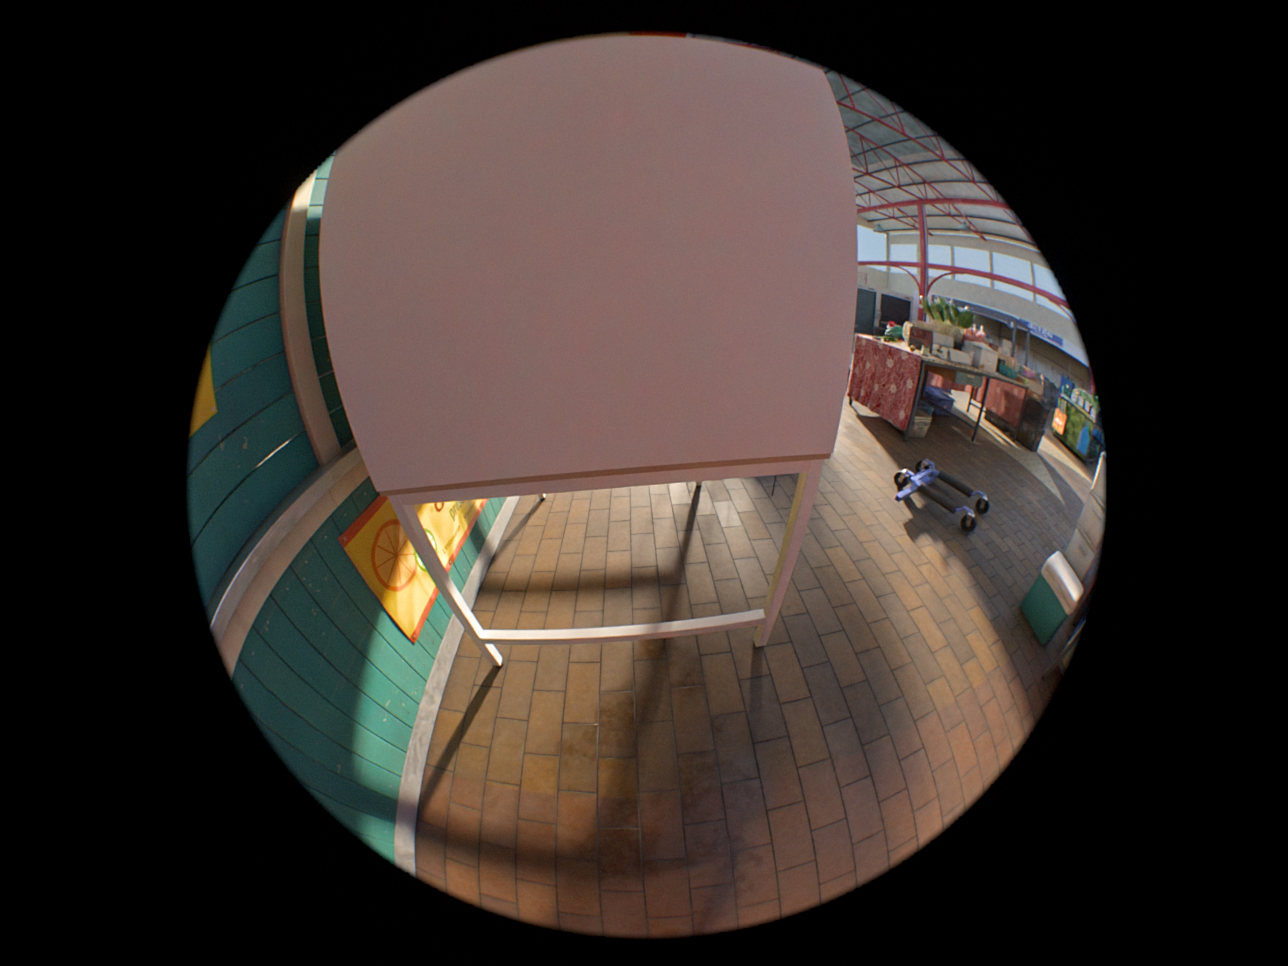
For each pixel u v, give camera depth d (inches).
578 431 24.21
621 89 10.63
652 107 11.82
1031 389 87.47
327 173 10.51
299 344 18.37
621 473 26.68
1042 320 220.95
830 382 23.45
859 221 583.19
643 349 21.42
